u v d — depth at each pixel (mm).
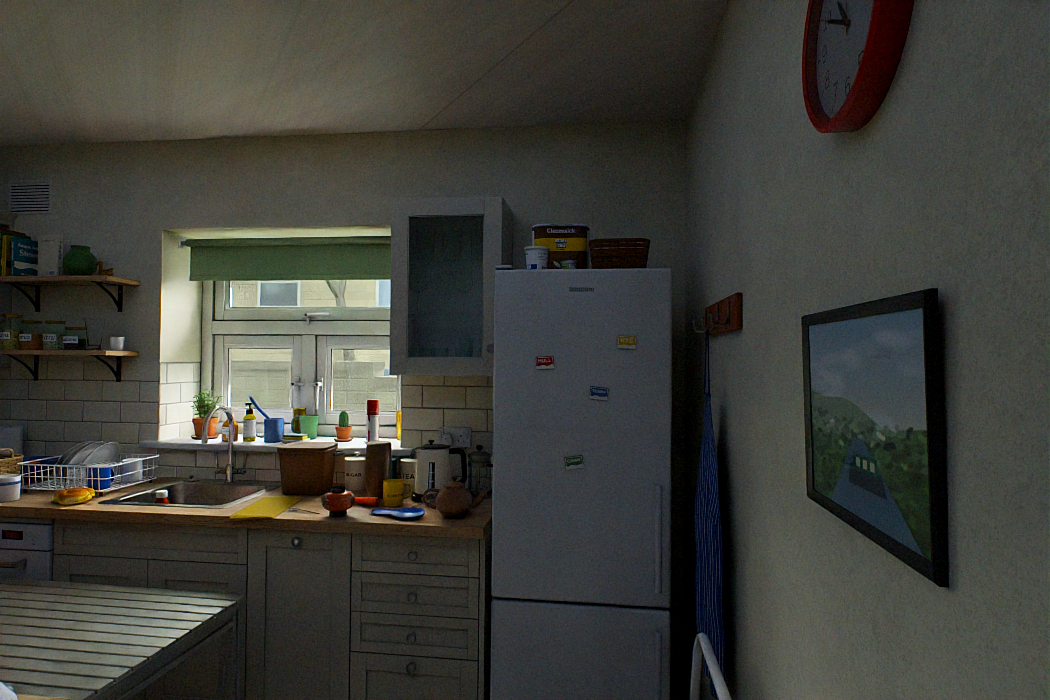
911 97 701
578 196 2716
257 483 2807
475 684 2152
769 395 1291
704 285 2142
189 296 3173
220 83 2353
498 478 2084
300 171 2889
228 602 1965
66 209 3047
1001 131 541
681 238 2654
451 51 2089
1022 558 510
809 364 1002
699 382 2238
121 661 1583
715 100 1955
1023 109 513
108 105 2574
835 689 916
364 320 3171
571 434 2054
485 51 2086
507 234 2590
